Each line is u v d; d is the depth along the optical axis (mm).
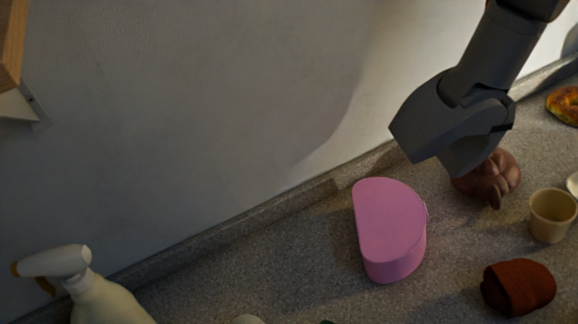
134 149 601
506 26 470
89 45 504
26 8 381
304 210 770
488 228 673
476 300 601
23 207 582
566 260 612
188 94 588
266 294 673
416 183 762
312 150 730
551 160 736
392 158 790
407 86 734
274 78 626
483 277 604
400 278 641
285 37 597
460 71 524
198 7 529
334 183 767
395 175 783
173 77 566
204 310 674
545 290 547
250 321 587
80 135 559
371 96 715
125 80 544
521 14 473
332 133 727
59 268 485
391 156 786
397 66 702
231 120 637
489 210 695
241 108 632
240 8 551
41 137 540
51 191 586
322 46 628
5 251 608
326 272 679
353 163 767
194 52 559
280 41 598
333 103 693
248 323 583
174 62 556
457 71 529
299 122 687
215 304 678
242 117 641
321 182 754
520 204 691
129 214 658
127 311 555
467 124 517
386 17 642
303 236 733
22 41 331
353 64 666
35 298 675
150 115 583
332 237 721
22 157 544
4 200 566
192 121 613
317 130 710
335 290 655
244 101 628
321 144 731
